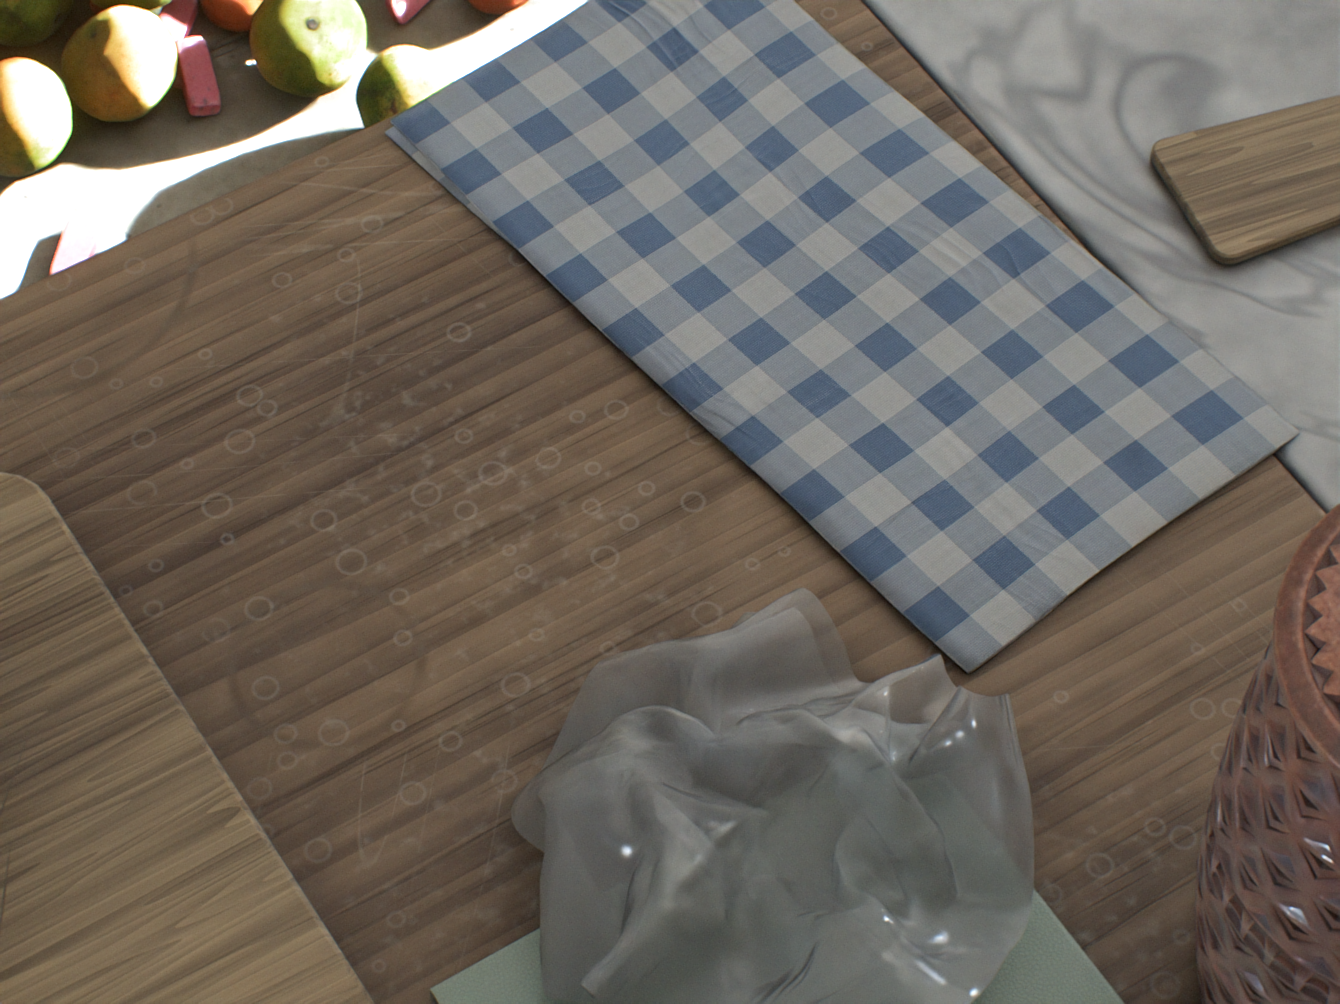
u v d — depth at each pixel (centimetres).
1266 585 106.2
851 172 115.6
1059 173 115.9
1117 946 99.0
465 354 111.6
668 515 107.9
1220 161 115.3
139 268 113.8
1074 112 117.4
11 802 99.8
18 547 105.0
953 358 111.1
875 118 117.1
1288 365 111.1
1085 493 107.8
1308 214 113.9
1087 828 101.3
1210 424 109.3
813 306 112.3
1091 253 114.3
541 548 107.2
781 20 119.7
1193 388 110.2
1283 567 106.6
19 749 100.8
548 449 109.4
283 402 110.6
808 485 108.1
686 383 110.4
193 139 237.3
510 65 118.4
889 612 105.7
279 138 237.3
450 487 108.6
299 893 98.1
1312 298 112.7
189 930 97.3
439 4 244.5
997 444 109.1
